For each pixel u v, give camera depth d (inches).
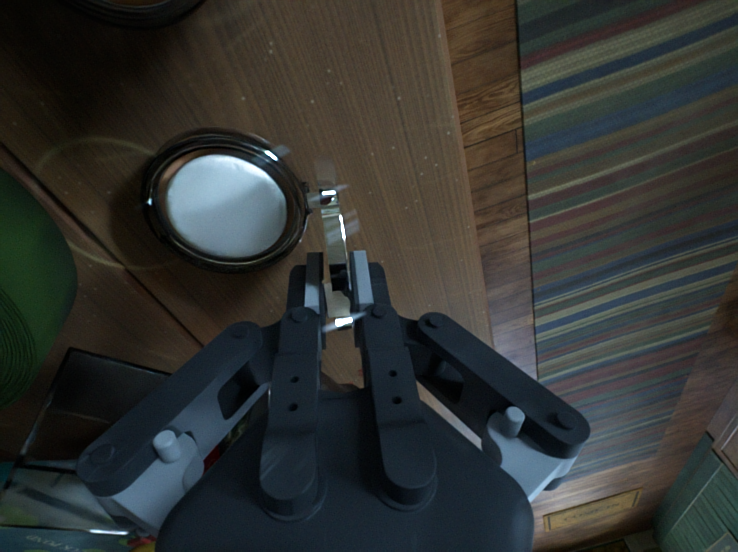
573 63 37.02
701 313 67.43
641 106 40.91
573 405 82.34
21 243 6.97
